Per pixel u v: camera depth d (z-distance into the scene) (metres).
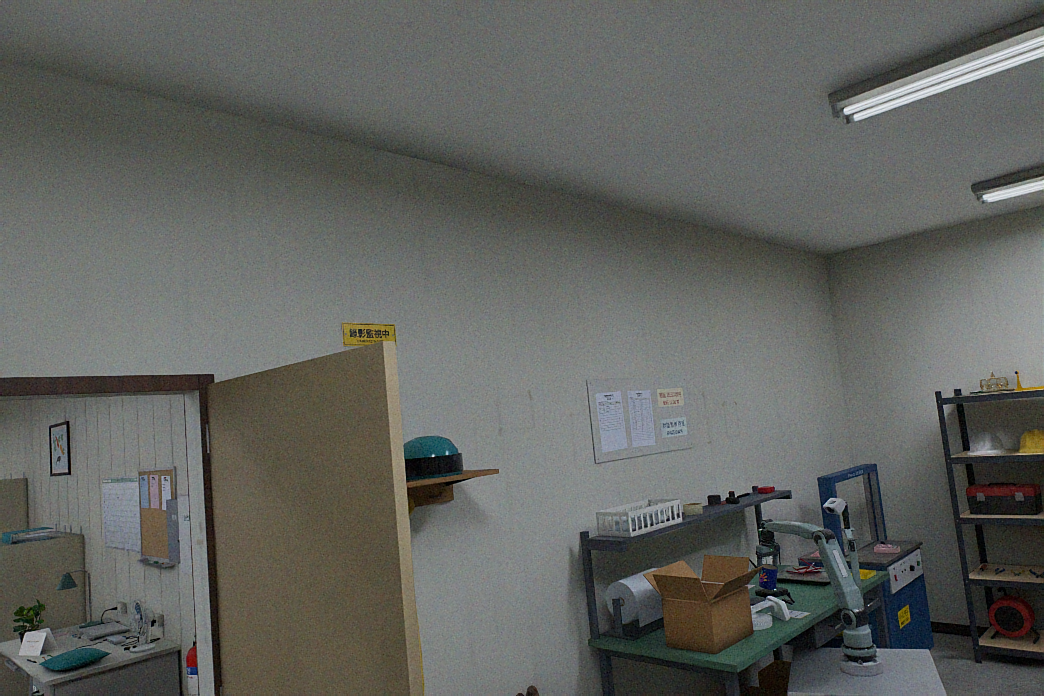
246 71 2.240
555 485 3.398
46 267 2.053
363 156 2.885
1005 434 5.167
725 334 4.721
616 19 2.151
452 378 3.049
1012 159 3.898
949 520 5.413
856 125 3.187
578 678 3.326
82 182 2.150
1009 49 2.387
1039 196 4.761
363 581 1.729
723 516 4.395
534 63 2.367
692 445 4.246
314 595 1.872
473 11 2.038
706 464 4.342
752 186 3.939
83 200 2.145
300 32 2.058
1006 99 3.051
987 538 5.240
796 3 2.156
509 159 3.196
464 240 3.207
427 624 2.789
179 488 4.381
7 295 1.977
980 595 5.268
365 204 2.860
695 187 3.860
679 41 2.315
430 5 1.990
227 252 2.435
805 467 5.273
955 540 5.384
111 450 5.300
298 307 2.592
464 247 3.202
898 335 5.672
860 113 2.817
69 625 5.619
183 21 1.950
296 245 2.621
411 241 2.997
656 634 3.289
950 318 5.418
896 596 4.535
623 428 3.806
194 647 3.880
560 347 3.559
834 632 3.521
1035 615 5.033
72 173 2.134
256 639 2.075
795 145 3.366
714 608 2.977
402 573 1.636
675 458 4.122
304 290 2.619
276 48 2.128
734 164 3.551
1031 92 3.001
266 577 2.040
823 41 2.403
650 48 2.342
